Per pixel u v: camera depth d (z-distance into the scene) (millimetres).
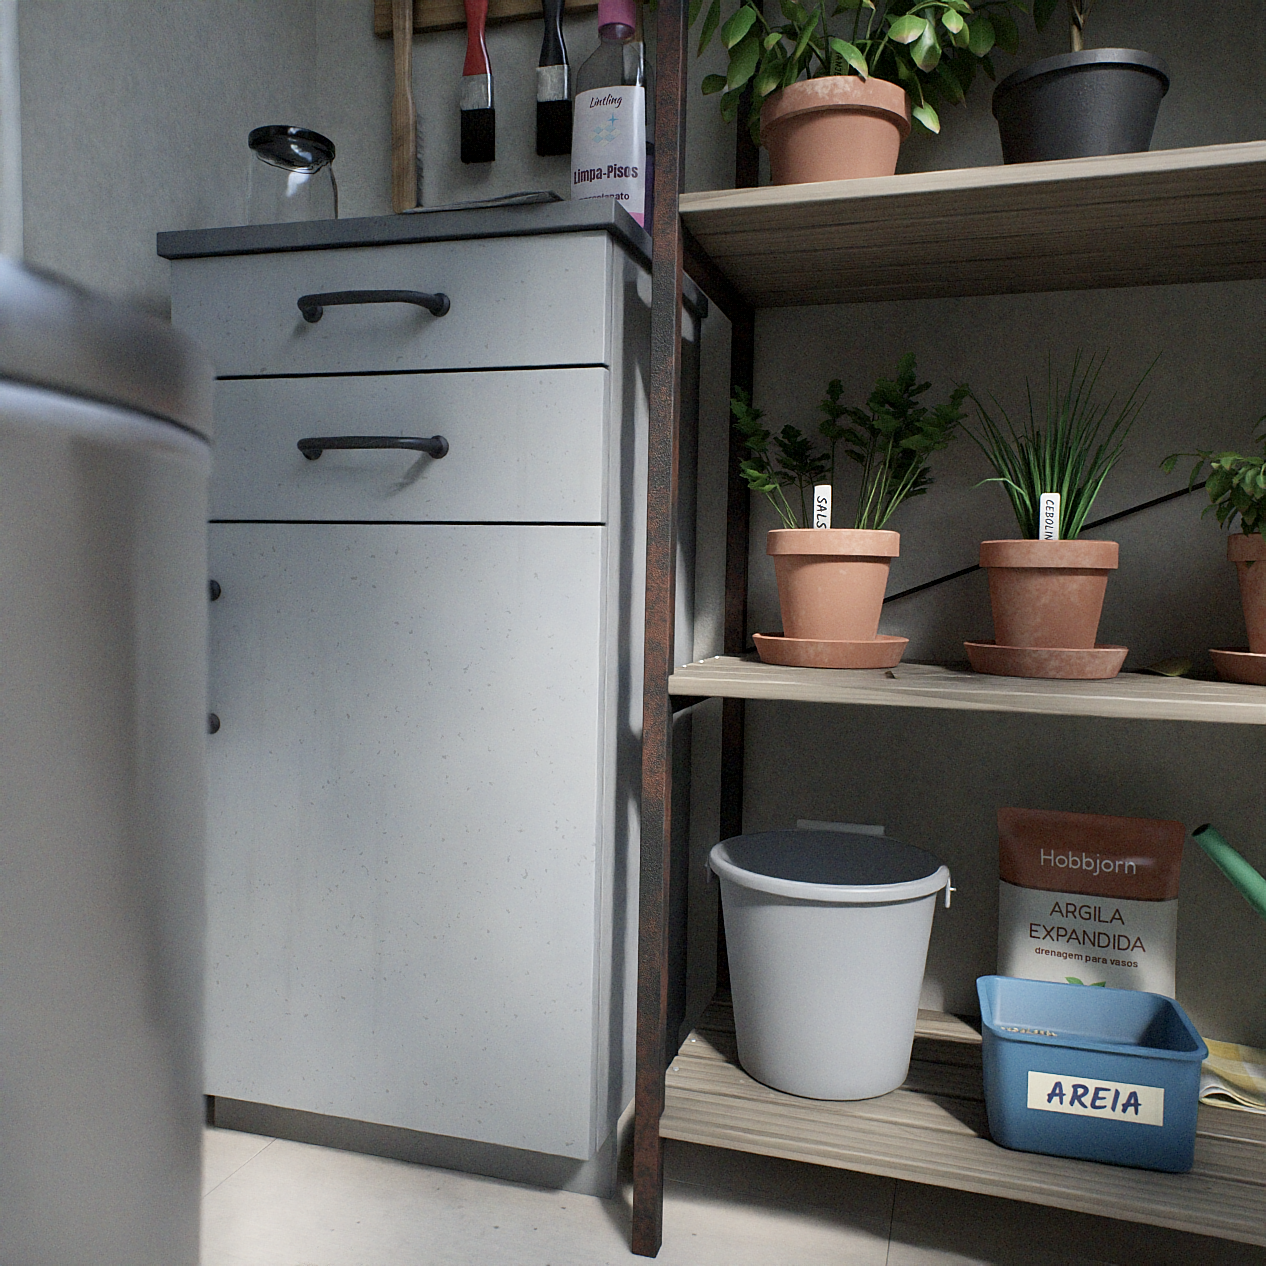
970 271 1089
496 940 1004
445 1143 1105
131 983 286
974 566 1190
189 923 326
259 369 1053
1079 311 1163
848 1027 989
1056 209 910
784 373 1253
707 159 1270
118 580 275
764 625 1270
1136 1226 1038
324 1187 1071
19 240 935
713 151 1267
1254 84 1111
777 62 1074
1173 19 1130
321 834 1053
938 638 1216
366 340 1020
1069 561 990
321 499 1039
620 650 1022
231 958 1086
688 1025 1314
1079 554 990
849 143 1040
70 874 261
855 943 976
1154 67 981
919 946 1013
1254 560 980
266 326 1049
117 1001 280
